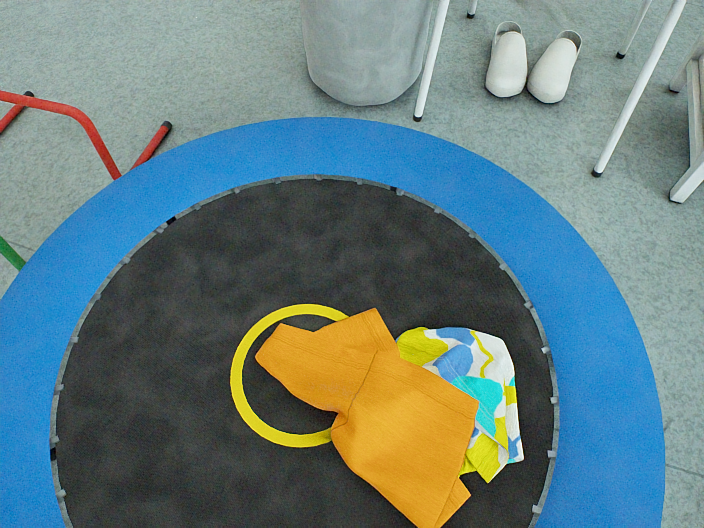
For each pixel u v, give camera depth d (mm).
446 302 729
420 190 823
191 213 816
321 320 715
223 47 1371
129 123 1219
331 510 587
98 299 734
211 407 651
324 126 891
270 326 711
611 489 578
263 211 816
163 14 1461
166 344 697
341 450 597
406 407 628
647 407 631
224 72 1315
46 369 663
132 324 713
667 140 1181
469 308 723
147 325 712
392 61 1113
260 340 700
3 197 1102
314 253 774
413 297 733
